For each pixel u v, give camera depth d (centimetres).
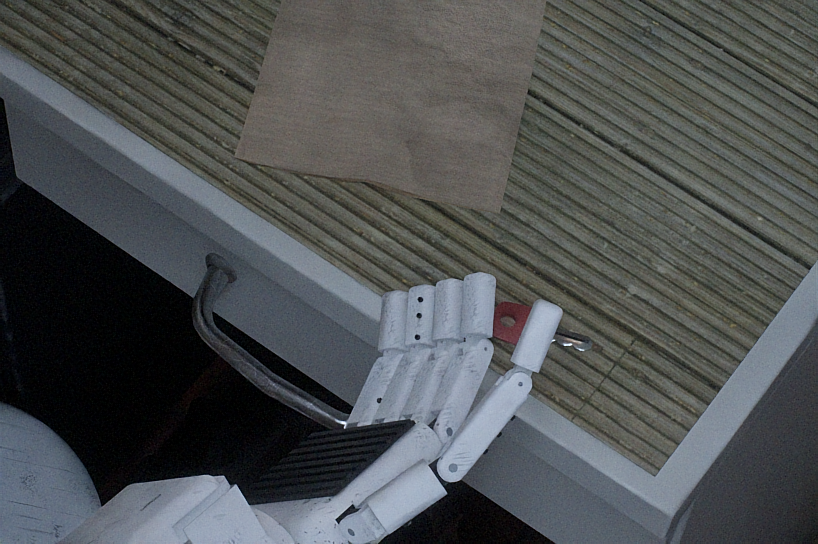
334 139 116.4
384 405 105.6
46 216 169.2
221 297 126.3
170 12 120.4
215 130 116.6
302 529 96.2
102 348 193.0
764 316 112.4
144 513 93.0
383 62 118.7
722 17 122.1
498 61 119.6
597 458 108.3
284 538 96.5
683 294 112.9
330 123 116.9
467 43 120.1
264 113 117.0
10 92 119.5
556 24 121.3
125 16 120.2
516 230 114.3
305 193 114.9
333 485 97.3
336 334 120.4
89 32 119.5
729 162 117.2
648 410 109.4
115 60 118.6
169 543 91.7
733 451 113.1
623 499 108.7
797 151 117.7
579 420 108.9
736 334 111.8
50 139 125.6
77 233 175.7
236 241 115.1
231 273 122.6
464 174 115.7
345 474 97.8
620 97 119.0
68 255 176.5
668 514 107.0
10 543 167.4
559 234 114.3
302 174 115.4
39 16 119.9
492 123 117.0
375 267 112.8
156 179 115.8
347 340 120.1
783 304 112.9
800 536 188.1
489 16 120.7
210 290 121.9
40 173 129.9
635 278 113.2
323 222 114.0
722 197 116.0
